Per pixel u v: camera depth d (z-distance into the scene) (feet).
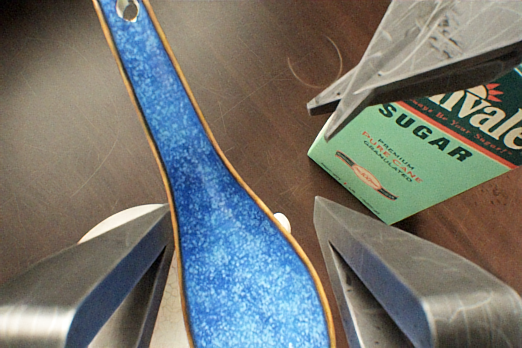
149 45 0.395
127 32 0.389
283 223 0.772
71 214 0.925
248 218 0.460
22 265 0.874
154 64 0.400
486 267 1.094
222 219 0.467
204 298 0.447
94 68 1.044
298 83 1.153
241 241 0.472
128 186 0.970
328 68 1.189
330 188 1.073
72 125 0.988
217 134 1.056
